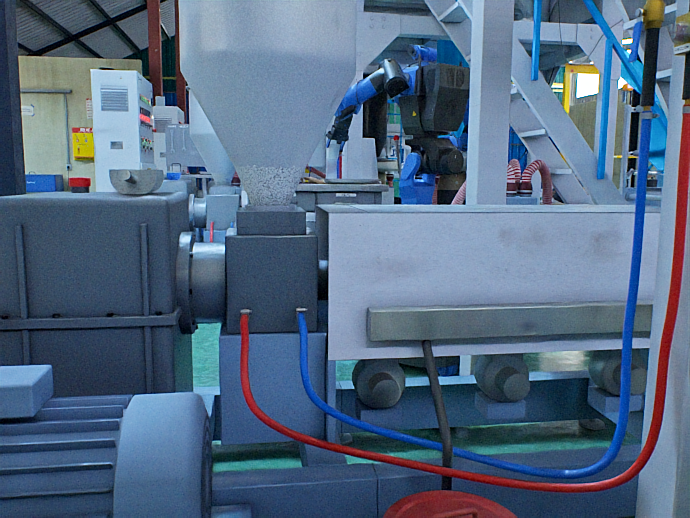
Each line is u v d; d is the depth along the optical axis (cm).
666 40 292.1
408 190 288.6
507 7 217.8
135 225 137.3
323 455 153.2
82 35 1426.1
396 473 144.2
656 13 116.0
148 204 137.2
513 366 175.8
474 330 153.5
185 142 596.4
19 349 137.2
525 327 155.5
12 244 133.9
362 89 269.9
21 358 137.5
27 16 1220.6
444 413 140.9
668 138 120.8
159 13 1077.1
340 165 392.4
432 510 118.2
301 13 136.5
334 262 150.4
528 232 157.2
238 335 154.9
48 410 103.5
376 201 331.1
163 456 97.6
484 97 221.0
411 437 146.9
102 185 481.9
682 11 116.2
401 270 153.4
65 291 137.0
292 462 190.9
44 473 95.8
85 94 1023.0
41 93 1012.3
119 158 481.1
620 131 1747.9
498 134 223.8
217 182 437.0
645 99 119.2
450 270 155.3
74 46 1524.7
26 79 1005.8
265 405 158.2
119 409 105.4
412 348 156.7
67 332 138.3
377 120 658.7
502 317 154.2
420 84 268.1
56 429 100.6
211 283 152.9
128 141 480.3
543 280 159.7
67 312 137.7
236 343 154.8
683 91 108.3
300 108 145.4
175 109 728.8
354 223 149.8
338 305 152.1
